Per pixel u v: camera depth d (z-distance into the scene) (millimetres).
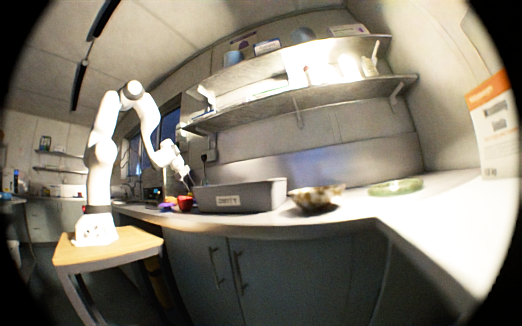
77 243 196
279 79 1032
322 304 296
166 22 880
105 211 347
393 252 205
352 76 645
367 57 744
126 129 2132
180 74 1545
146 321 351
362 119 793
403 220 163
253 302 376
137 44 980
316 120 910
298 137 947
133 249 327
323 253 324
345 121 837
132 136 2206
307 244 343
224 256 431
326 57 817
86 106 1427
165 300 701
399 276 182
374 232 280
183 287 504
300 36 754
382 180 708
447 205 116
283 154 962
